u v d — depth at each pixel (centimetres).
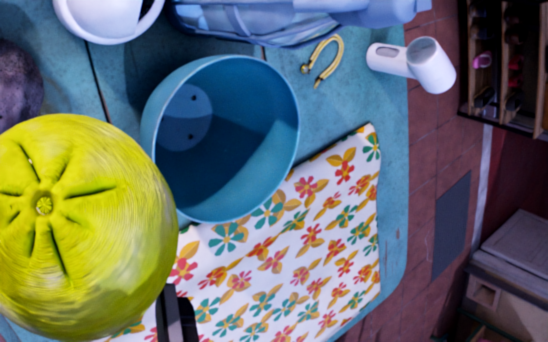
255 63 47.3
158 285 14.9
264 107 54.0
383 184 87.0
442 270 299.8
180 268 59.6
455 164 261.6
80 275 12.1
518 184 358.6
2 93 34.4
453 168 261.4
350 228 83.8
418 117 219.5
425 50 61.5
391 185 89.0
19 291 11.7
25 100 36.3
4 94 34.5
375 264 94.0
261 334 77.8
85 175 12.6
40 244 11.5
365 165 77.0
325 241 80.3
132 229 13.2
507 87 216.4
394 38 76.0
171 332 15.3
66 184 12.1
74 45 44.0
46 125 13.5
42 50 41.9
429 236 268.3
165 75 52.1
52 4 40.8
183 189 52.1
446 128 241.3
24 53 36.6
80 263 12.0
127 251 13.0
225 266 65.8
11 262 11.4
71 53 44.1
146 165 14.9
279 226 69.0
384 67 70.6
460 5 216.9
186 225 60.9
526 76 226.8
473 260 331.9
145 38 49.0
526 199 390.7
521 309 300.1
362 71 73.3
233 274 68.5
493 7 203.1
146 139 42.0
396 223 94.9
